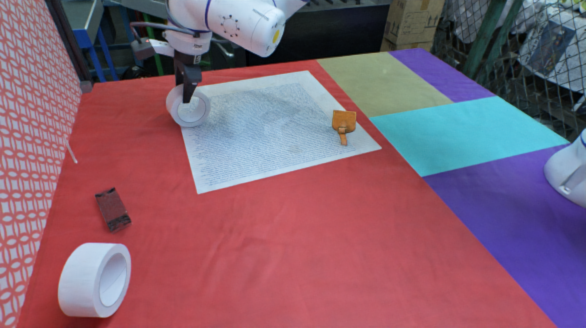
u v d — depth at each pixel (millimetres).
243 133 892
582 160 719
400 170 800
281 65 1221
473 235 660
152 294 546
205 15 661
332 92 1080
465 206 718
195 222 660
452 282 580
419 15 1978
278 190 735
